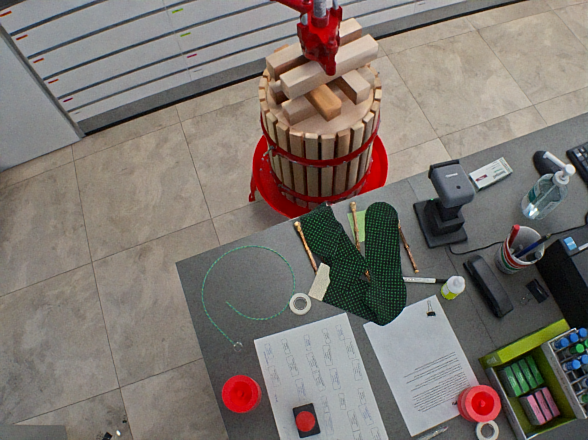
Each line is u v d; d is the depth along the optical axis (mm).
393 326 984
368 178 1824
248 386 891
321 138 1344
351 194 1739
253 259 1057
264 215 2126
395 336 975
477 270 980
